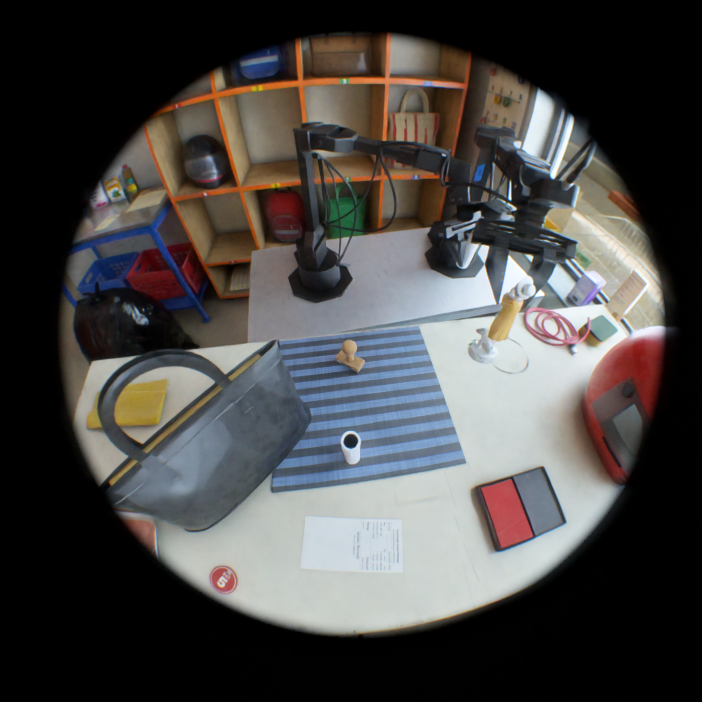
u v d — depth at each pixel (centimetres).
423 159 49.8
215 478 33.7
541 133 93.4
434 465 46.4
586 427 49.8
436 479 45.1
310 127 52.7
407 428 50.6
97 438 47.2
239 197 170.5
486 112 113.7
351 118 144.0
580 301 86.0
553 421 51.1
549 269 34.9
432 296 83.8
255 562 36.8
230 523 40.2
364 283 87.6
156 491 28.1
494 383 56.8
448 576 35.7
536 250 38.1
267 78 105.2
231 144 118.9
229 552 37.4
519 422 51.2
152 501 27.9
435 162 49.7
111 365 58.7
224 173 133.7
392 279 88.9
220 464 33.8
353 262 94.5
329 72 106.4
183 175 140.5
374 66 117.0
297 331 74.8
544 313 70.0
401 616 32.2
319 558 37.5
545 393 55.1
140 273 169.5
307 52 112.8
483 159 65.9
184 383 56.3
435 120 132.4
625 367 40.9
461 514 41.4
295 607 32.9
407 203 192.6
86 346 114.7
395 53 118.1
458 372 58.6
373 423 51.2
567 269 99.9
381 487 44.4
